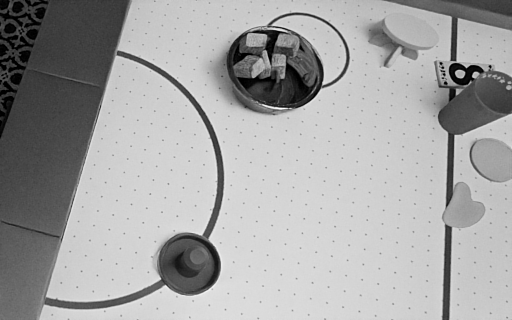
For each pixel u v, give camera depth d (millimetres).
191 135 809
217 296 728
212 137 809
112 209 764
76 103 785
